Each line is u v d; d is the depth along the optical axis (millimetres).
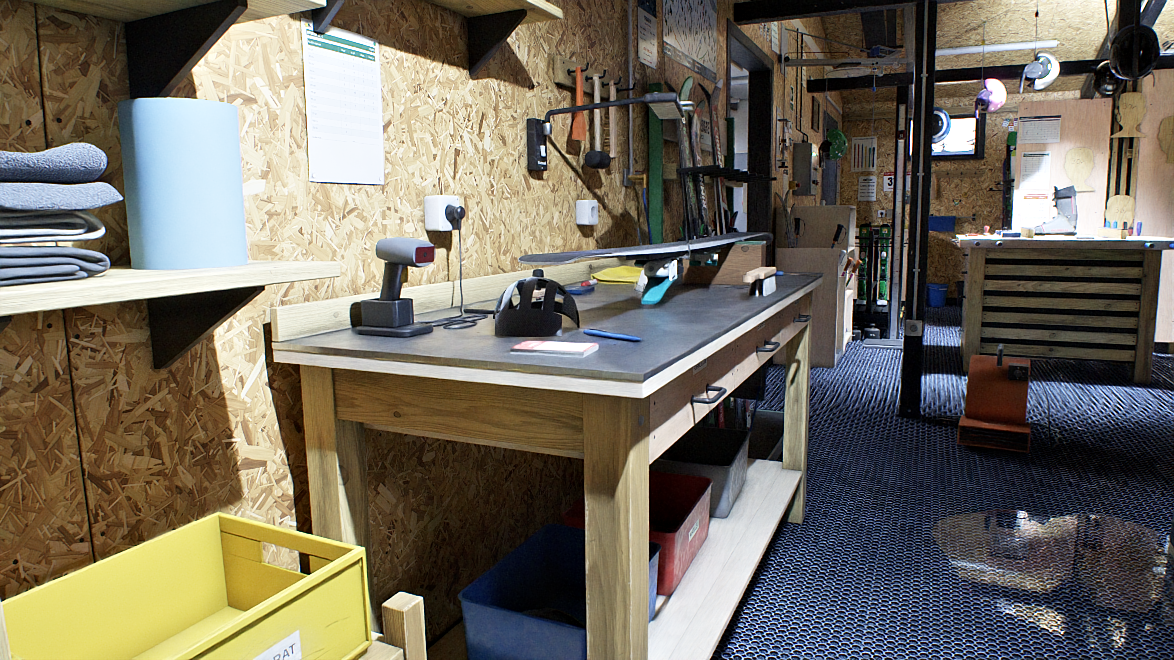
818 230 5838
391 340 1274
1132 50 3504
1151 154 5426
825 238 5823
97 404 1028
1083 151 5608
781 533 2567
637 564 1087
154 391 1107
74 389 998
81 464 1014
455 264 1809
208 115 932
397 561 1658
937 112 5218
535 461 2234
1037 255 4818
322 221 1405
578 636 1330
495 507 2034
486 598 1535
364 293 1521
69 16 962
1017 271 4882
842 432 3756
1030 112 5739
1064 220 5250
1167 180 5404
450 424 1176
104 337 1033
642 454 1082
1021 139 5789
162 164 911
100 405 1032
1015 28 6867
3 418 916
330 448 1292
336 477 1295
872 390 4621
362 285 1514
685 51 3334
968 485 2979
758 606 2095
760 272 1843
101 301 734
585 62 2412
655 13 2963
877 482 3035
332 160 1415
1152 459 3226
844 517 2693
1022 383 3366
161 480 1124
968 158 8472
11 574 930
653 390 1022
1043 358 4902
